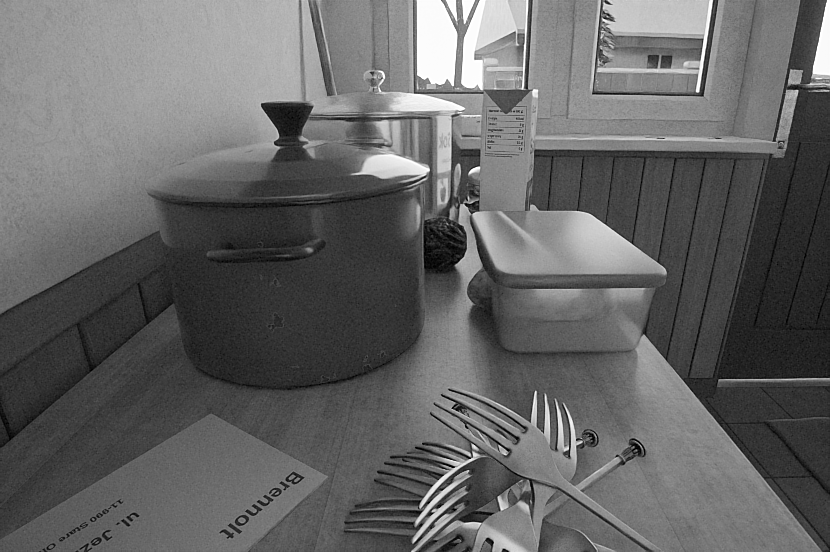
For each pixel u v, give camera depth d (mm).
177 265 364
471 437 248
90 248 409
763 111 1347
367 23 1302
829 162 1492
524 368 405
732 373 1766
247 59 753
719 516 257
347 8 1290
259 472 290
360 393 373
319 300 353
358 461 303
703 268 1524
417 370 403
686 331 1605
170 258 371
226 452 307
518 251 445
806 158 1487
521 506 226
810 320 1688
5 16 313
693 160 1404
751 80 1321
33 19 338
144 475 286
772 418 1571
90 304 410
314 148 389
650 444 314
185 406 356
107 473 290
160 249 521
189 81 574
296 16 1014
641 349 432
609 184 1439
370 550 242
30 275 344
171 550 238
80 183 395
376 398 366
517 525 217
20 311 336
